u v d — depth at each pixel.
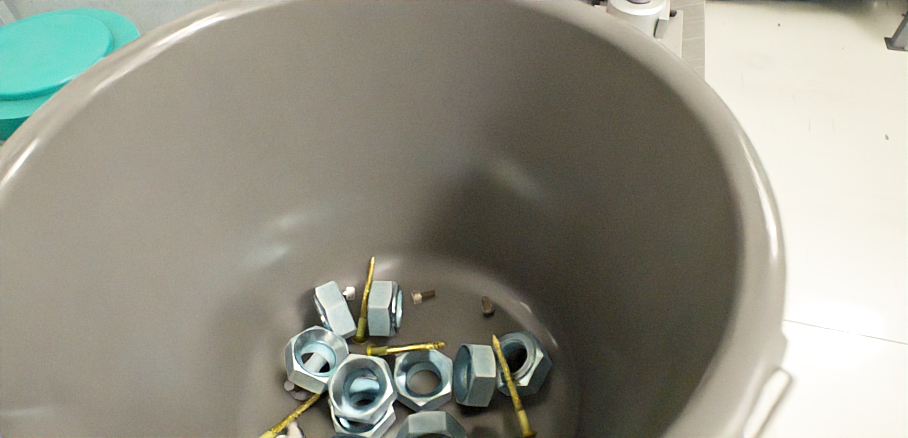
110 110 0.313
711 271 0.253
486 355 0.415
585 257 0.401
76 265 0.292
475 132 0.420
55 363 0.254
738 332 0.205
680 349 0.256
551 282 0.448
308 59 0.382
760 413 0.464
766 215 0.235
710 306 0.241
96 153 0.308
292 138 0.409
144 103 0.329
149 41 0.325
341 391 0.406
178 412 0.340
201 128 0.362
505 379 0.418
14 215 0.261
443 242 0.498
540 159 0.403
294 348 0.416
